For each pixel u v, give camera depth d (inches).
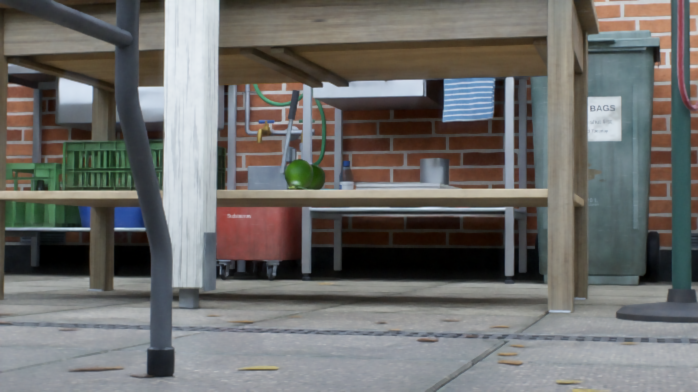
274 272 179.80
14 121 217.30
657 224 189.15
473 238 196.17
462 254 196.28
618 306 113.58
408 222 198.94
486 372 54.68
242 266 201.76
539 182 172.45
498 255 194.85
